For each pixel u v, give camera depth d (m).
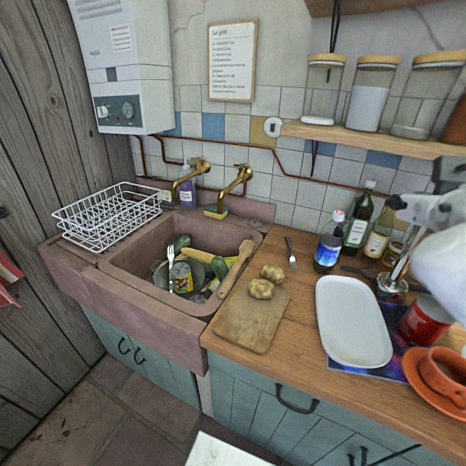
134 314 0.663
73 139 0.873
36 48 0.679
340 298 0.650
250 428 0.854
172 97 0.912
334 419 0.535
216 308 0.628
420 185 0.688
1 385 0.835
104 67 0.776
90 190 1.018
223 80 0.789
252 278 0.730
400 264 0.601
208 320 0.625
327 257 0.696
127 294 0.656
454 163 0.315
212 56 0.759
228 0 0.664
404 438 0.448
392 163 0.698
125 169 1.174
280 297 0.644
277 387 0.551
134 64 0.721
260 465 0.365
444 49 0.522
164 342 0.668
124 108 0.824
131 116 0.819
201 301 0.752
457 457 0.364
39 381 0.973
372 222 0.822
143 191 1.278
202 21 0.726
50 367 1.012
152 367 0.992
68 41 0.749
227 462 0.368
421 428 0.383
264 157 0.891
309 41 0.632
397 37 0.546
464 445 0.369
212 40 0.731
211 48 0.746
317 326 0.580
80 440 0.982
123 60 0.728
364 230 0.754
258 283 0.630
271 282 0.686
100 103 0.866
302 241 0.905
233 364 0.604
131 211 1.114
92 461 0.928
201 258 1.049
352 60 0.611
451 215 0.268
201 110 0.905
